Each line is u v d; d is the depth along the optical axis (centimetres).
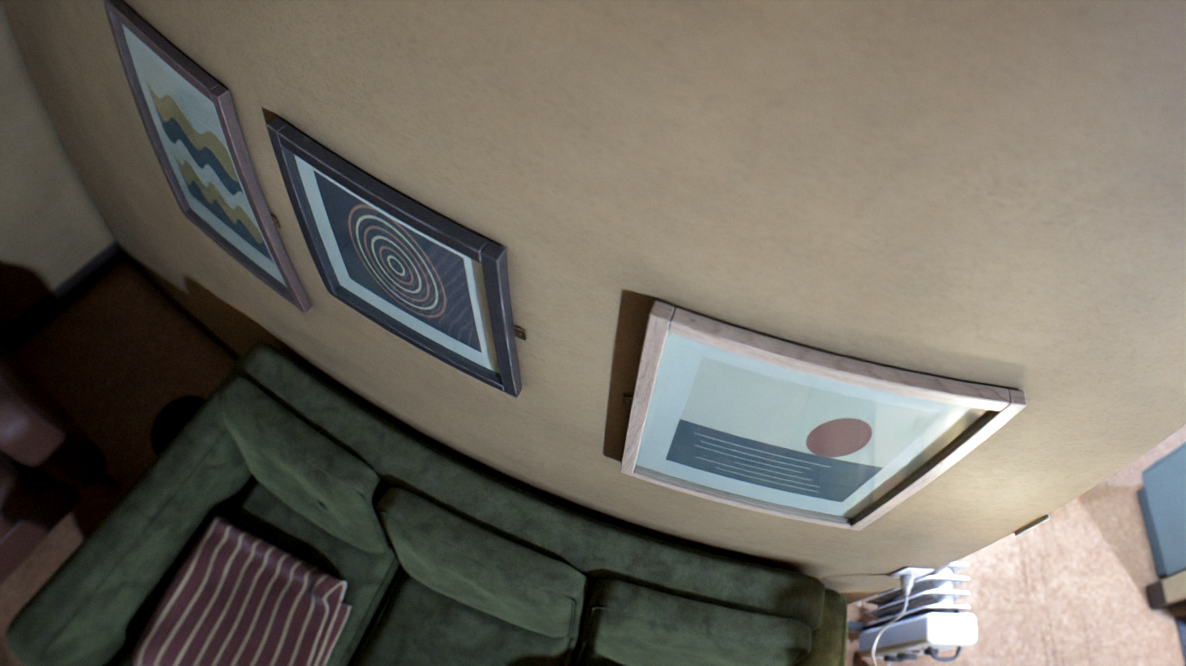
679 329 47.8
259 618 39.1
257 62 43.7
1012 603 130.6
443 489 72.1
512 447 75.5
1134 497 179.0
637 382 53.3
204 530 45.1
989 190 41.1
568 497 84.7
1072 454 59.7
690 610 69.2
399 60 41.0
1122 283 44.9
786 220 43.7
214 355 98.2
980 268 44.6
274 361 72.5
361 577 60.4
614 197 44.4
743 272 46.7
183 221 66.8
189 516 43.7
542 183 44.7
